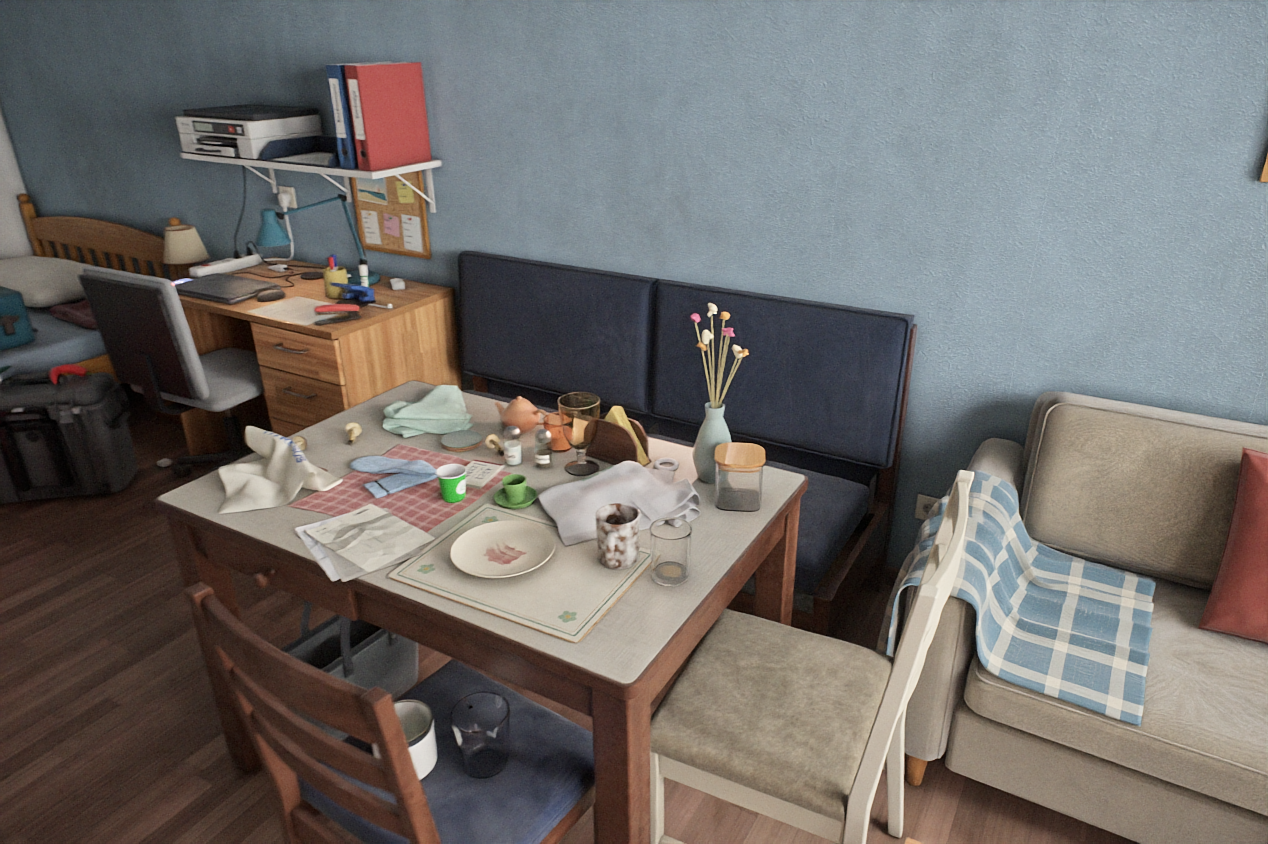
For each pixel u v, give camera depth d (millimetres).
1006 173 2183
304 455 1997
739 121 2480
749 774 1504
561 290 2868
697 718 1609
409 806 1131
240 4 3293
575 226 2893
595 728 1381
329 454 2001
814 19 2280
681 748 1555
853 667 1735
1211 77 1916
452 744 1561
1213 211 2000
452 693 1677
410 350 3120
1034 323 2278
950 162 2239
